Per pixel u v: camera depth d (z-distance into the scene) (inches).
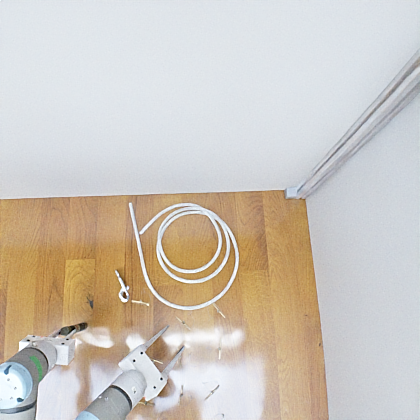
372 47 15.52
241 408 31.88
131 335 33.49
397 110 19.13
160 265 35.29
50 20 13.23
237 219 36.68
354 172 25.65
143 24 13.86
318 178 30.65
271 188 36.92
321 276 33.35
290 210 37.02
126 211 36.76
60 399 31.81
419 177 17.87
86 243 35.81
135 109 20.26
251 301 34.47
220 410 31.82
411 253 18.81
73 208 36.78
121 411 22.41
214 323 33.87
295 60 16.47
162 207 36.93
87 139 23.86
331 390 31.13
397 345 20.17
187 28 14.20
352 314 26.70
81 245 35.74
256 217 36.77
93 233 36.09
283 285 34.92
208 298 34.49
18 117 20.49
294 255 35.74
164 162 28.44
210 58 16.12
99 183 33.14
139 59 15.99
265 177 33.24
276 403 32.02
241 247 35.89
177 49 15.44
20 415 18.37
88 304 34.20
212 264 35.38
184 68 16.76
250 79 17.84
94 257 35.43
